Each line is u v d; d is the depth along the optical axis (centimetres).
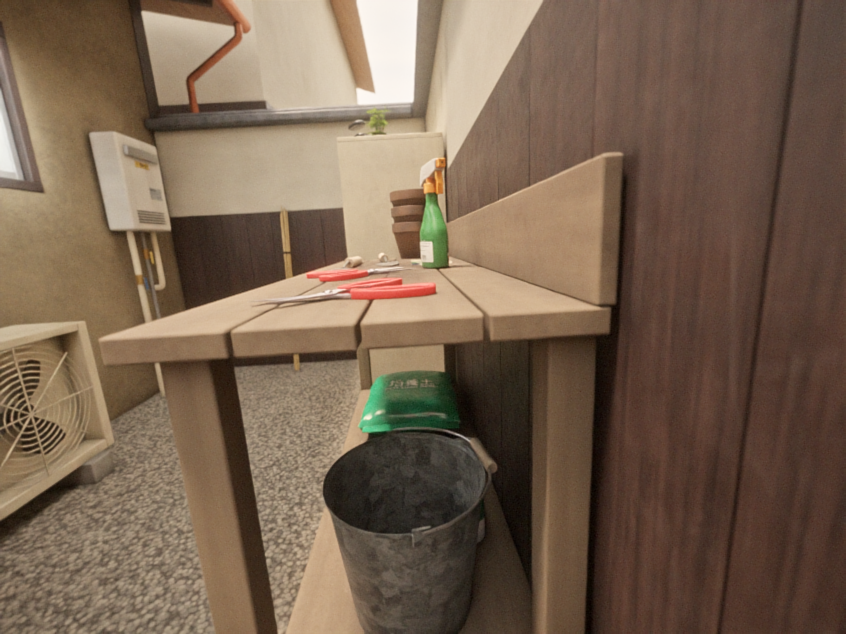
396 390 122.2
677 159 23.7
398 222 130.5
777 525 18.6
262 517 125.4
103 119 214.1
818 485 16.5
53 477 135.8
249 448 169.6
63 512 133.8
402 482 70.5
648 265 27.3
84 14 205.5
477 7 80.3
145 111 250.0
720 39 20.1
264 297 50.0
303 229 271.4
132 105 238.1
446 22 128.5
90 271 198.9
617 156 28.6
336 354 291.1
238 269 275.8
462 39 100.3
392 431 69.8
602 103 32.1
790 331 17.3
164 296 257.5
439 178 76.6
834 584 16.1
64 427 150.2
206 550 36.7
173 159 260.1
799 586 17.6
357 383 241.1
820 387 16.2
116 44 227.7
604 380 34.7
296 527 120.0
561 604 39.3
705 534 23.4
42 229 174.1
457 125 118.4
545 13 42.8
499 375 77.8
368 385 151.6
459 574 52.2
